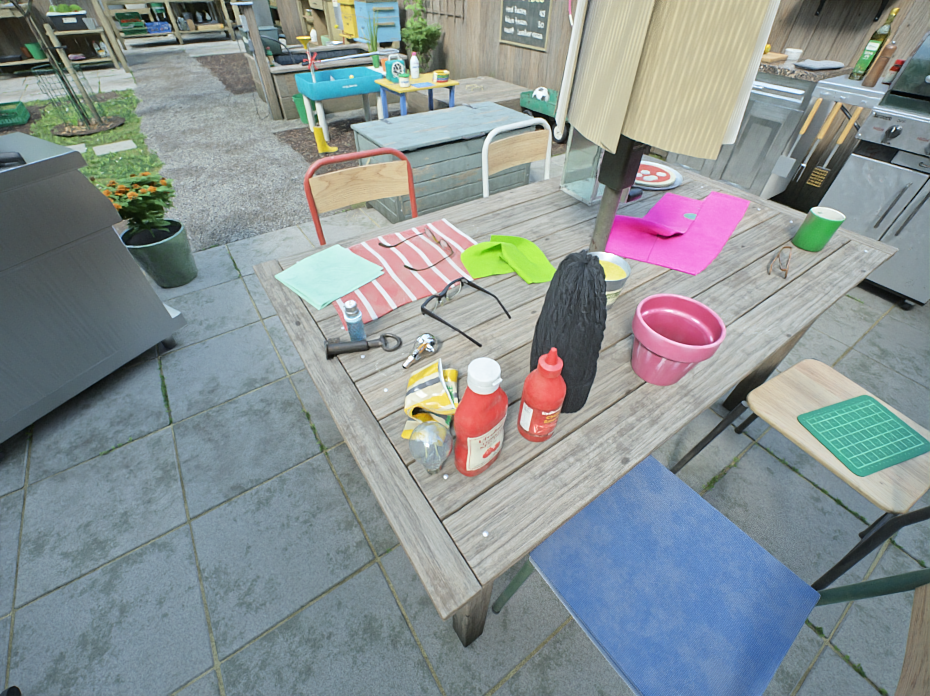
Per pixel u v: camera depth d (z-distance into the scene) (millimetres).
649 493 826
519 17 4282
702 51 597
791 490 1354
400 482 586
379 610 1092
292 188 3081
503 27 4515
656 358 671
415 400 676
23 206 1180
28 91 5336
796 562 1189
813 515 1292
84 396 1608
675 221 1179
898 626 1070
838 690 973
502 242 993
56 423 1513
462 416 503
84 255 1354
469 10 4853
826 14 2411
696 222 1177
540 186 1358
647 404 694
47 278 1287
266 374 1705
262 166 3402
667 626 659
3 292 1205
